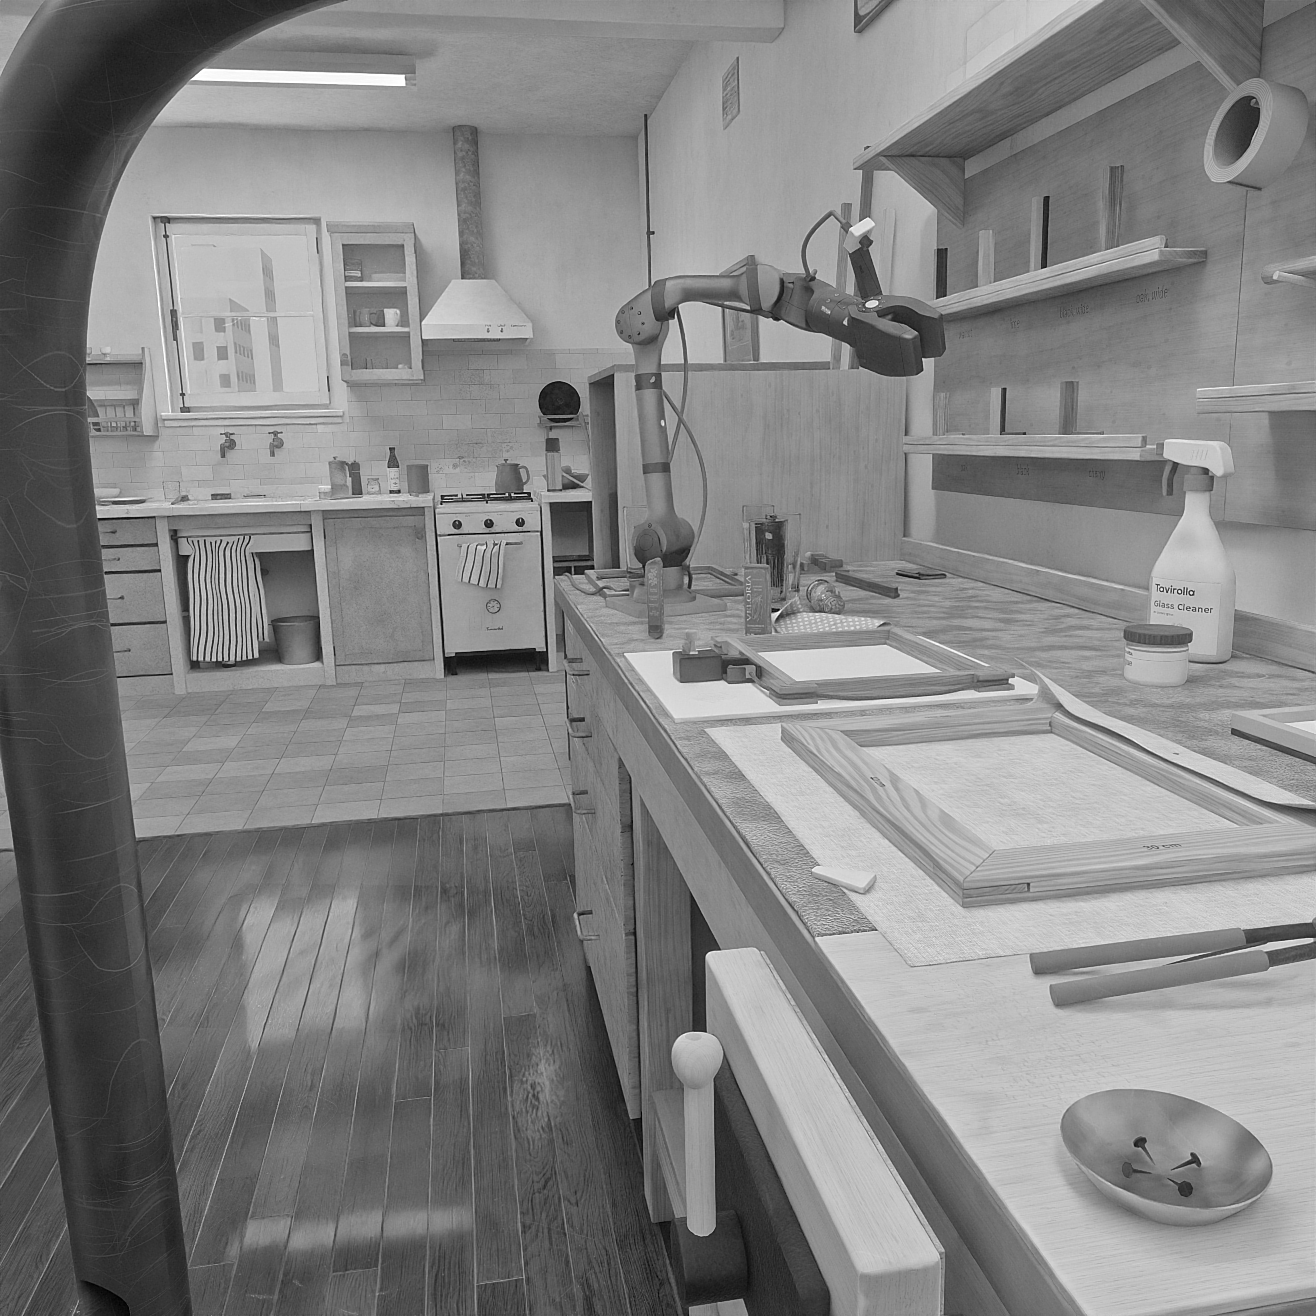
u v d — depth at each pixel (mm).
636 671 1399
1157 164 1589
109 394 5546
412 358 5479
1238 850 729
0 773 4092
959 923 674
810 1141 474
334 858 3176
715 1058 512
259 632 5424
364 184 5582
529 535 5469
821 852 792
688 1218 531
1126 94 1681
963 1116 487
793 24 3198
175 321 5579
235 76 4421
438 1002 2351
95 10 234
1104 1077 512
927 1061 530
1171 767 907
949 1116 487
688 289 1768
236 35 240
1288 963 580
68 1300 1554
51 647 282
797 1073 524
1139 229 1639
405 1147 1872
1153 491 1643
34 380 270
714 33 3308
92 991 299
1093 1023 560
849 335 1604
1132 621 1667
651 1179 1661
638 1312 1508
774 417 2455
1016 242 1992
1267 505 1413
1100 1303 382
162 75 246
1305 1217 420
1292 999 578
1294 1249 404
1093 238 1756
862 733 1047
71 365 277
